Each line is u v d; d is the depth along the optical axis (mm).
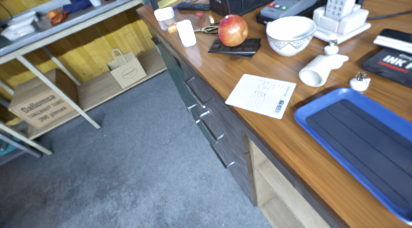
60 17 1207
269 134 321
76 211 1291
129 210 1208
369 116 295
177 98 1805
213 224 1046
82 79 1962
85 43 1790
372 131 279
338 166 264
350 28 414
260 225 992
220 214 1070
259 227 987
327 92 350
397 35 344
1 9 1410
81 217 1254
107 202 1279
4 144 1673
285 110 346
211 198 1139
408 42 335
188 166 1314
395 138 264
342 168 261
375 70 343
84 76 1938
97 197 1322
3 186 1596
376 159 254
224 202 1107
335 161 269
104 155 1557
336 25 425
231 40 457
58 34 1233
